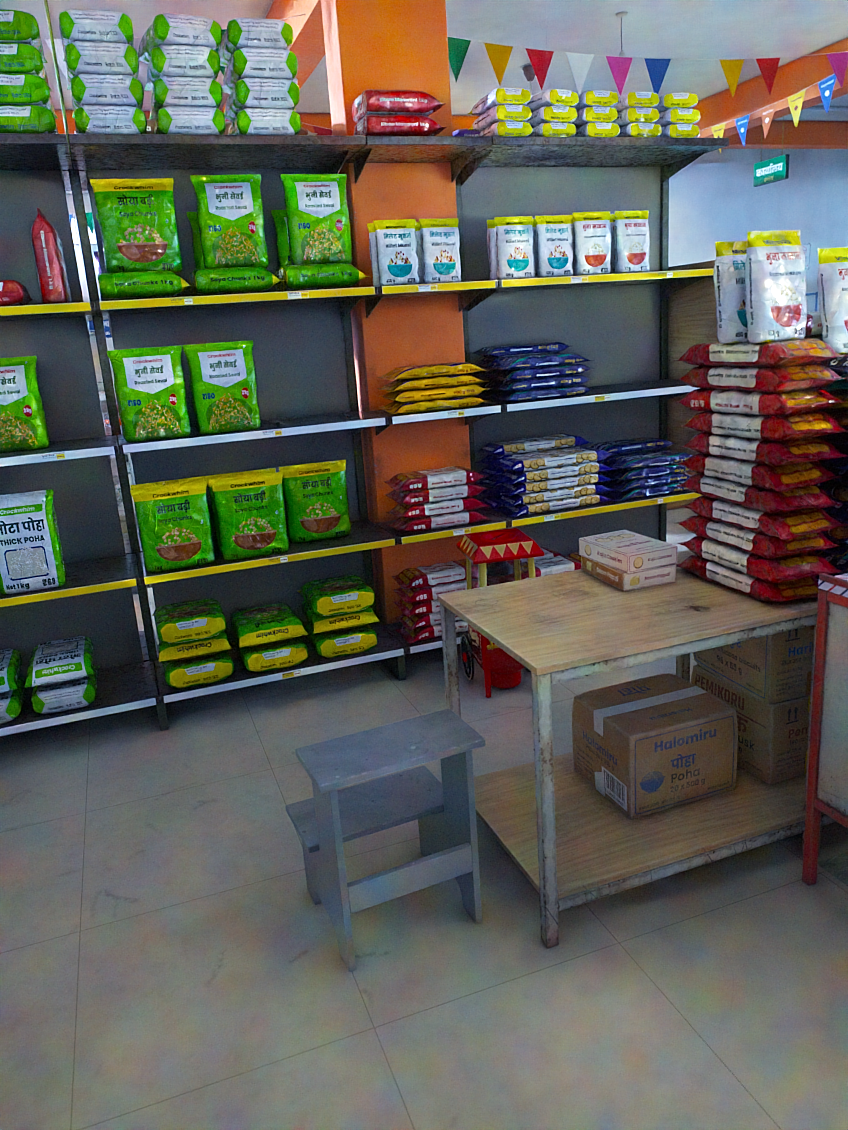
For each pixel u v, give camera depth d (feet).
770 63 16.196
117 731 10.558
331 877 6.292
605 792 7.495
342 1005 5.979
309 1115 5.151
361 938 6.629
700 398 6.996
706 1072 5.248
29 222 9.875
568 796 7.576
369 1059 5.518
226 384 9.824
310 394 11.467
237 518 10.227
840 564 6.796
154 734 10.402
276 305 11.051
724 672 7.853
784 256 6.184
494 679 10.925
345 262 10.267
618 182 12.332
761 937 6.336
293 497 10.816
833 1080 5.132
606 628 6.388
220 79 20.375
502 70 15.048
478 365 11.950
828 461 6.751
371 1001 5.996
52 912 7.206
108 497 10.863
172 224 9.509
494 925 6.667
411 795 7.093
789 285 6.222
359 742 6.341
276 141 9.349
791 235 6.310
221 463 11.262
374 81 10.557
